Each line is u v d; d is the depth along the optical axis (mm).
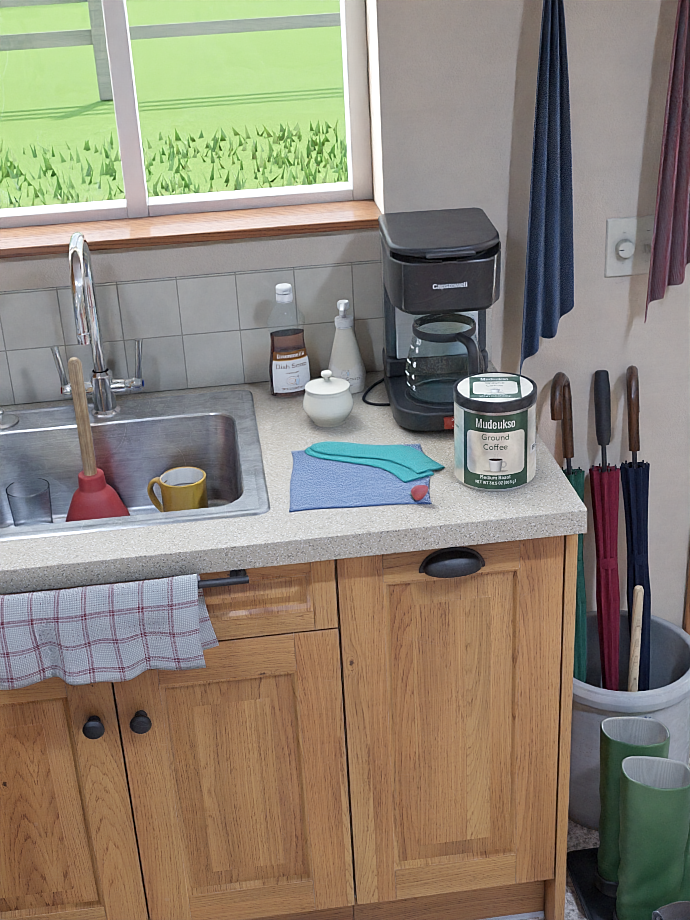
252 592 1947
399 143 2286
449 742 2114
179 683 1997
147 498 2352
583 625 2614
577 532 1926
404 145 2289
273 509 1960
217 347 2396
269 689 2028
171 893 2173
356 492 1997
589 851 2508
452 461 2083
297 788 2123
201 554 1860
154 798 2084
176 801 2094
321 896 2219
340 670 2025
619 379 2540
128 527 1927
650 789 2156
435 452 2117
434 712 2084
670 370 2546
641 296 2471
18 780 2037
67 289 2313
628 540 2599
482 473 1969
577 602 2595
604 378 2503
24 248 2260
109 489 2243
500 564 1980
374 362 2449
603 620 2613
